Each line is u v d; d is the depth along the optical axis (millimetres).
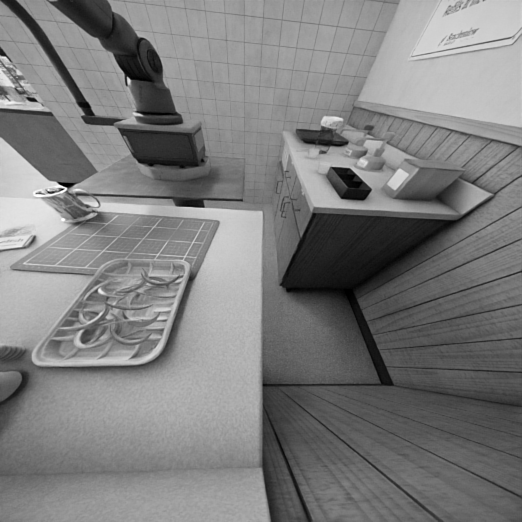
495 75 549
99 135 1556
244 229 417
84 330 225
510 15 520
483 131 551
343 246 770
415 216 598
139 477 144
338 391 673
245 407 188
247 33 1070
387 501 145
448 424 323
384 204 606
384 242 743
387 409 423
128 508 114
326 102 1354
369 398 548
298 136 1273
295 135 1380
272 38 1086
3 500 120
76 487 132
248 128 1506
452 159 648
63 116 1435
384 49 1073
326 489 159
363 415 376
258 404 191
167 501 119
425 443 248
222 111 1404
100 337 224
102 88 1287
